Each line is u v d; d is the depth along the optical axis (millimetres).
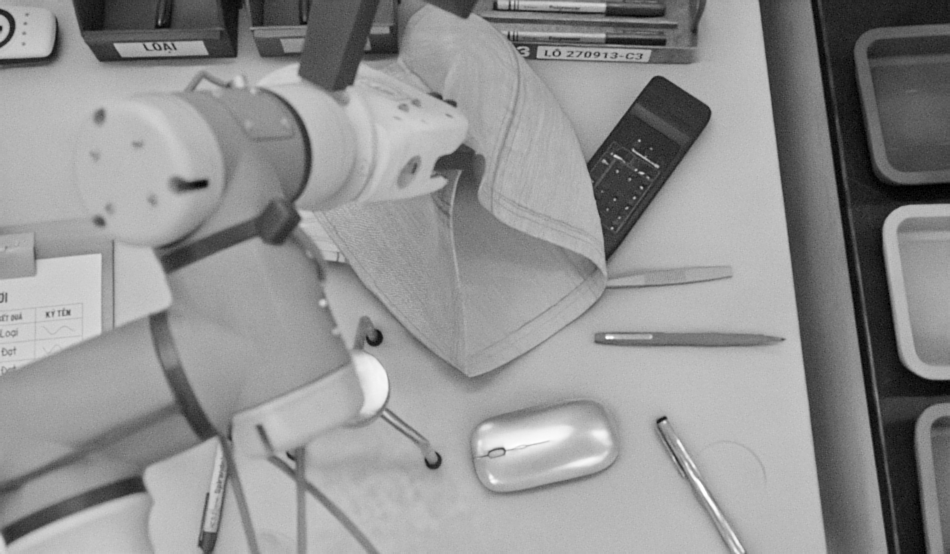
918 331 789
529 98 790
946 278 801
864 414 812
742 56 882
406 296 804
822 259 896
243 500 484
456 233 831
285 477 783
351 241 808
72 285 821
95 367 428
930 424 738
